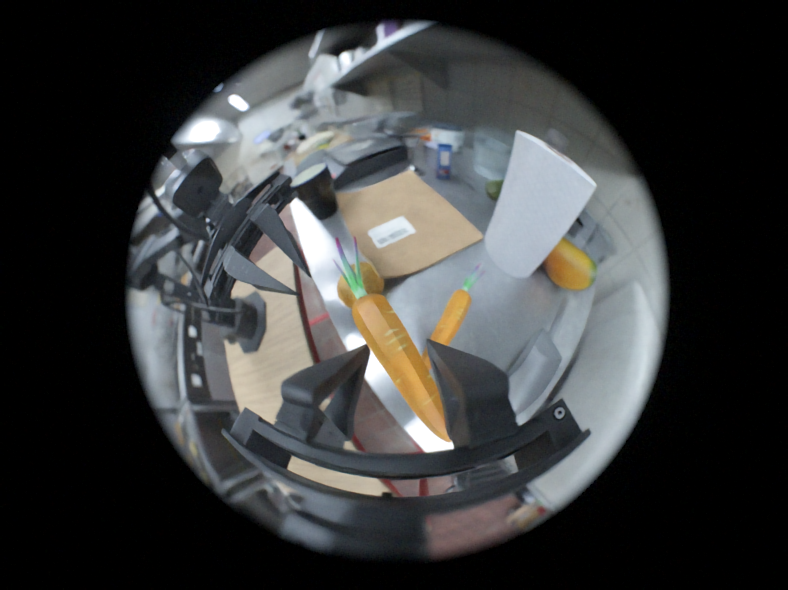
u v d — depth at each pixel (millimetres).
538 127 161
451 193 352
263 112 1078
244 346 357
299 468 201
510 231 197
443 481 599
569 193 76
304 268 117
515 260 225
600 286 254
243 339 347
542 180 96
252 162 2205
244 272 93
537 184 106
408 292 269
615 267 159
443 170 344
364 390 1010
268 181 109
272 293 423
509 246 216
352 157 355
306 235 349
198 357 436
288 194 139
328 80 456
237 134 971
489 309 244
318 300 1295
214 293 88
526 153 90
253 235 124
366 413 941
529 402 145
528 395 160
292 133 1394
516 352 211
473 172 394
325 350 1139
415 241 299
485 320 239
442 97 318
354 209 352
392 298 269
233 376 324
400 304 264
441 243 292
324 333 1188
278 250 489
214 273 86
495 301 248
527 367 196
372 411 946
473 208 328
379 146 373
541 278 250
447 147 275
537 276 252
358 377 102
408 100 437
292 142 704
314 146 660
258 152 2090
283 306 401
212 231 88
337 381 76
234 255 87
